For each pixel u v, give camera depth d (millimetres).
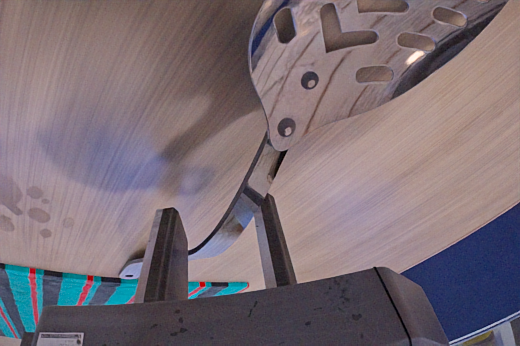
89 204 150
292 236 233
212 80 107
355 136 150
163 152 132
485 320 706
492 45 113
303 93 109
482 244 743
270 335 68
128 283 243
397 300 72
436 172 200
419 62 105
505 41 112
